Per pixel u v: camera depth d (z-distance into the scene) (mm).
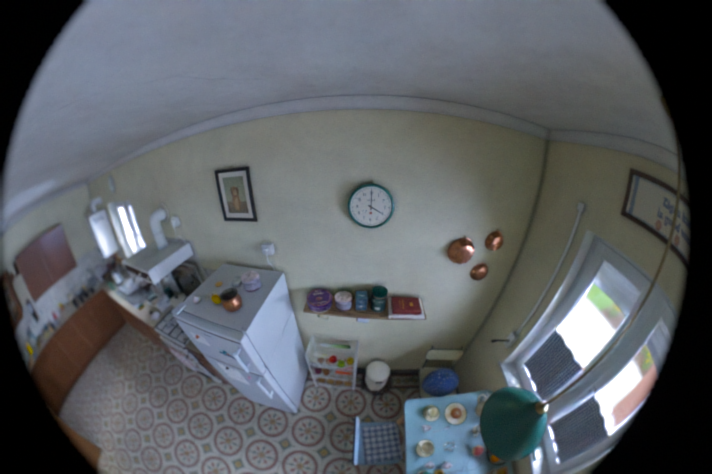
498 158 855
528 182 867
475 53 284
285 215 1181
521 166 840
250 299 1053
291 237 1244
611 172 310
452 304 1332
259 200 1159
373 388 1630
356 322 1528
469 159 892
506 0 88
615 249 341
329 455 1030
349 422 1364
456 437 706
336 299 1265
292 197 1124
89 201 1507
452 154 899
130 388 1002
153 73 242
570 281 624
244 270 1328
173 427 877
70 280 1038
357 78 580
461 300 1306
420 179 984
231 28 210
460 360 1638
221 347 867
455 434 729
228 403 1393
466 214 1025
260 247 1316
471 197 978
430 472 518
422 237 1127
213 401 1361
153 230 1207
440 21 206
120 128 460
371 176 1015
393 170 985
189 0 95
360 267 1275
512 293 1093
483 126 800
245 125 962
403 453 1002
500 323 1162
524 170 844
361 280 1322
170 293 1666
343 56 406
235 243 1337
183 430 903
